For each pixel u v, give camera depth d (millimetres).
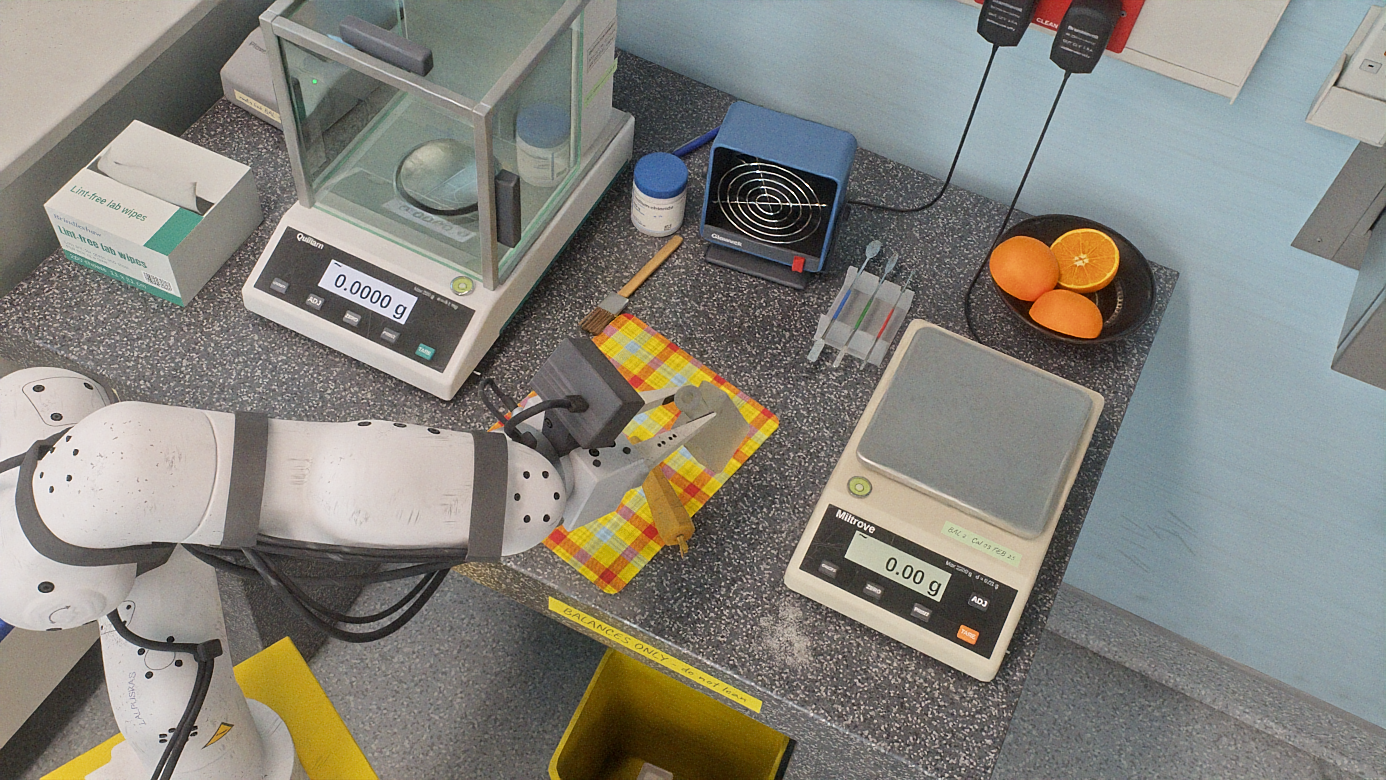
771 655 1245
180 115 1610
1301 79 1372
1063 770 2061
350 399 1359
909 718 1223
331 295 1361
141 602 1043
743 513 1326
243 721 1105
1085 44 1322
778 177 1416
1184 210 1534
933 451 1288
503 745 2003
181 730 1013
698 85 1657
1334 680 2001
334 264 1368
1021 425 1314
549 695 2051
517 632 2102
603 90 1445
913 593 1238
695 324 1451
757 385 1414
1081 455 1322
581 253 1493
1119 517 1949
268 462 859
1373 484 1705
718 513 1323
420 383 1349
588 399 980
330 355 1387
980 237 1558
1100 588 2085
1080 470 1390
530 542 941
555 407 949
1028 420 1318
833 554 1253
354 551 868
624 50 1726
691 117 1626
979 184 1630
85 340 1372
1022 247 1452
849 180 1591
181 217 1372
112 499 807
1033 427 1314
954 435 1300
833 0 1536
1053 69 1478
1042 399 1334
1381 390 1599
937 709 1231
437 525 884
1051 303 1425
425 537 884
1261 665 2049
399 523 870
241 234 1448
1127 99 1466
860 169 1602
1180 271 1596
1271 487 1781
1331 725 2073
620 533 1298
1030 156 1570
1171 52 1343
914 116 1600
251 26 1663
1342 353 1322
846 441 1384
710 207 1474
